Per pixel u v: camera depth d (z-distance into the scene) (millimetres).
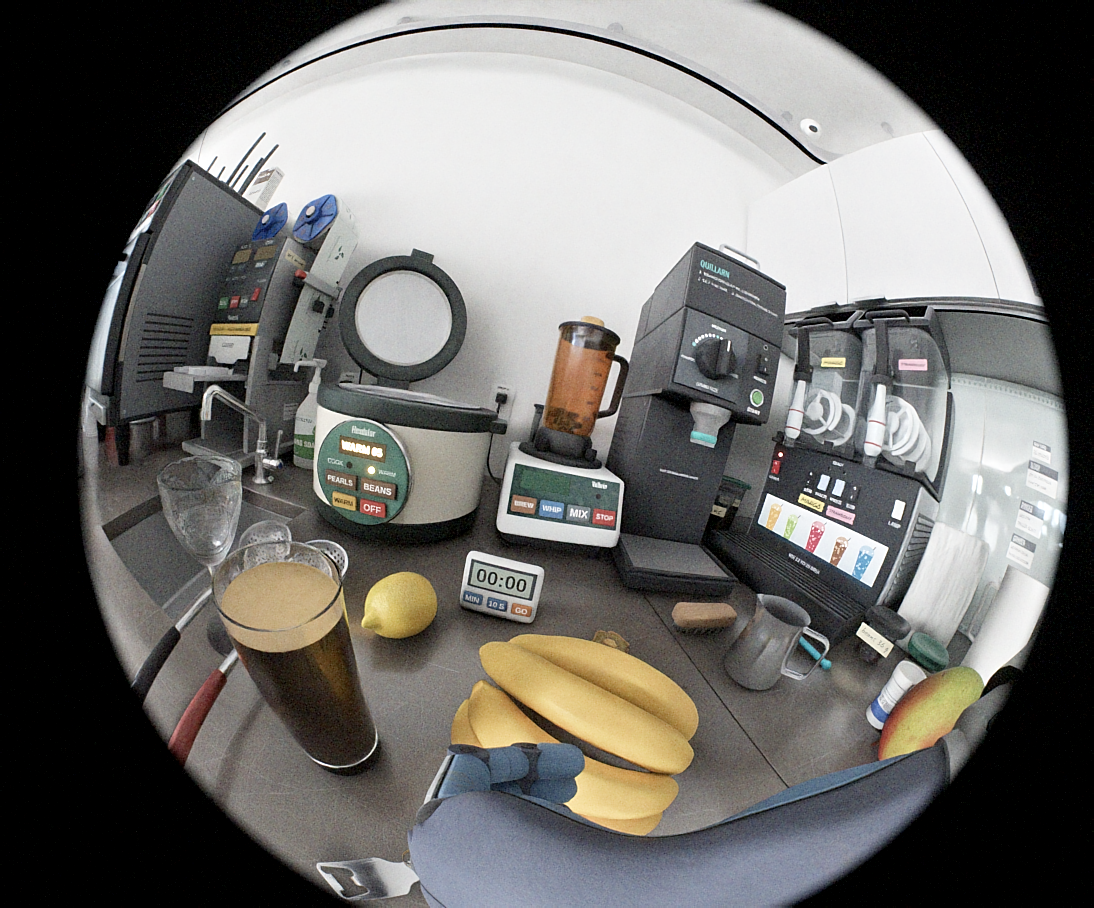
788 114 433
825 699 195
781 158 762
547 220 730
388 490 316
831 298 536
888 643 214
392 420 314
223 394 230
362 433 298
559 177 695
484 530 510
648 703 144
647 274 833
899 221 248
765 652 232
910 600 271
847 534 409
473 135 582
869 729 122
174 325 172
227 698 60
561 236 752
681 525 554
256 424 394
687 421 519
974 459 292
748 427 1037
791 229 636
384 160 533
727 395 419
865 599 331
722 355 370
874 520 357
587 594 392
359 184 540
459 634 258
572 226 750
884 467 346
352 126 417
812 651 277
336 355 681
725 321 403
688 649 303
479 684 167
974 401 285
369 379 725
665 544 533
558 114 610
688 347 404
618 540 494
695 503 548
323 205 343
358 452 301
